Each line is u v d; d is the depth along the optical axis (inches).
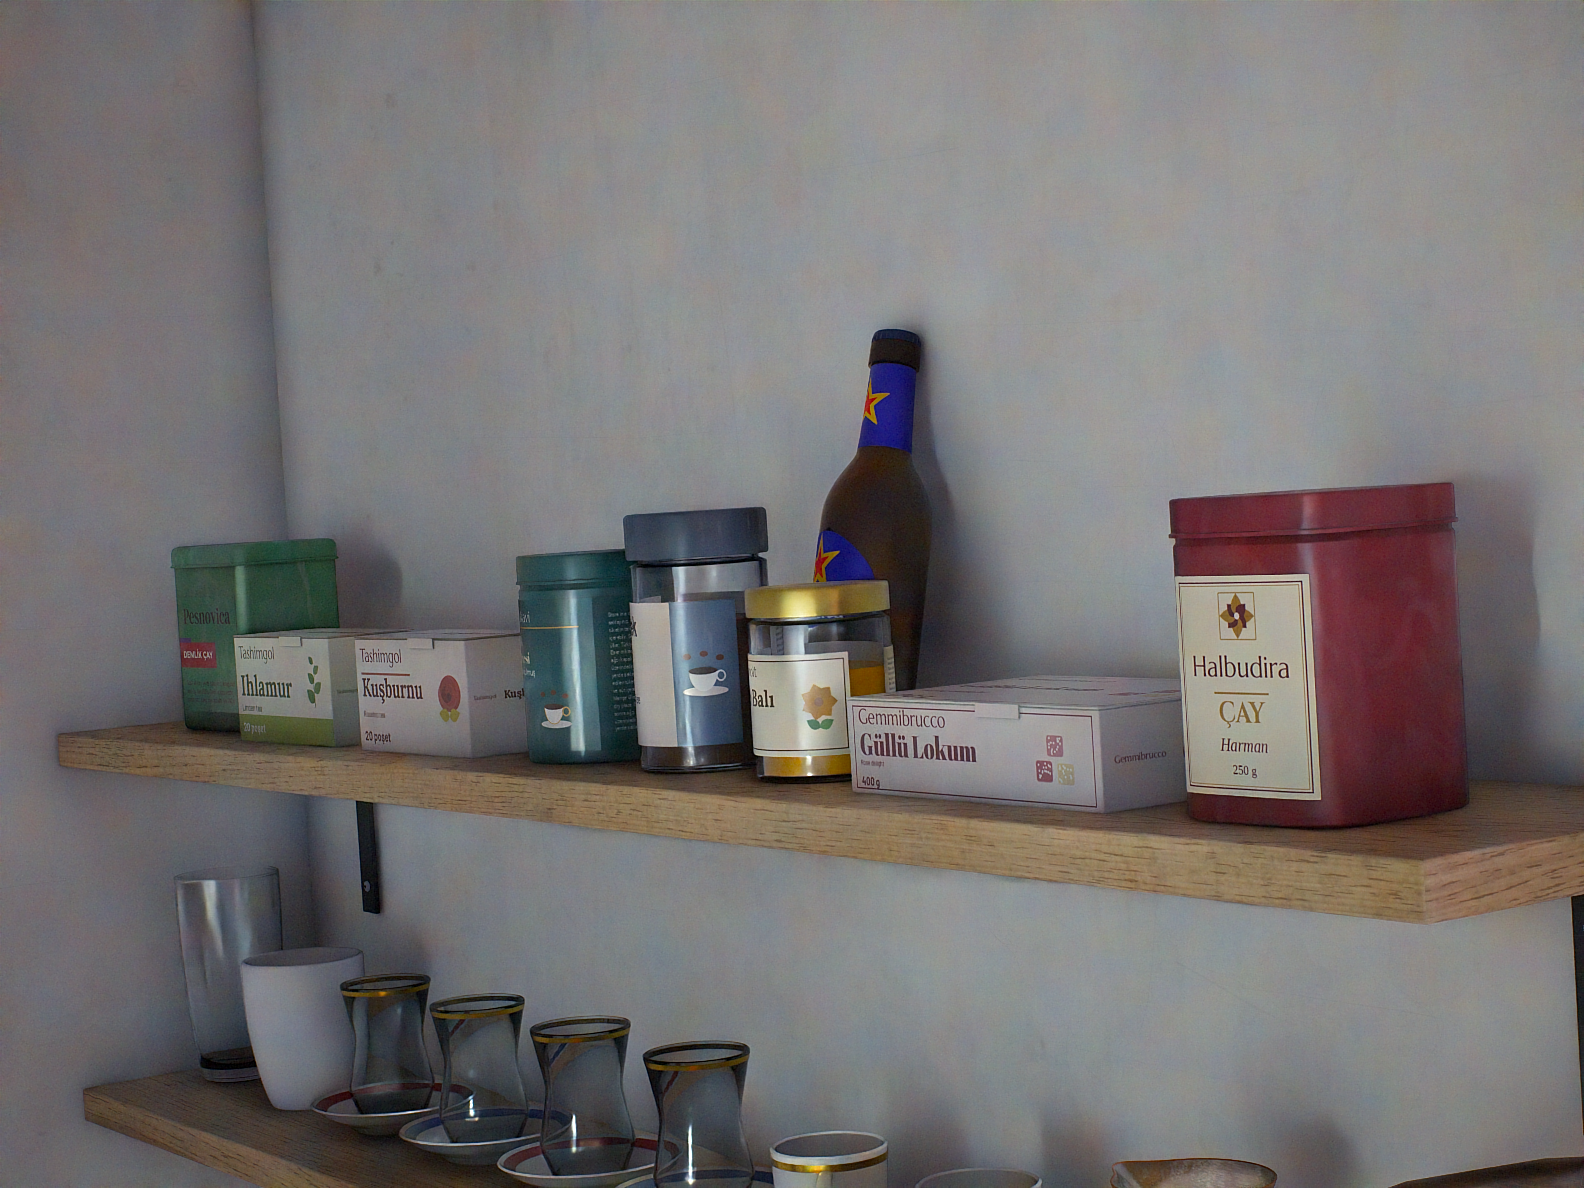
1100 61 56.88
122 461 85.26
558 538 75.15
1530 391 48.75
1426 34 50.04
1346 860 41.95
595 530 73.63
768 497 67.25
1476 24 49.13
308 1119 77.38
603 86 71.80
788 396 66.31
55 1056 84.01
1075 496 58.43
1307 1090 54.26
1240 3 53.64
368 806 84.56
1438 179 50.06
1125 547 57.31
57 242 84.15
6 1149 83.16
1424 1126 51.92
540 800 60.85
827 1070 66.98
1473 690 50.25
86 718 84.59
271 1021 78.03
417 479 81.22
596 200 72.45
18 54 83.51
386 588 83.23
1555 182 48.01
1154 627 56.79
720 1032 70.56
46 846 83.88
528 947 77.99
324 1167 71.56
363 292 83.07
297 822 88.43
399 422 81.85
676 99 69.19
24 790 83.51
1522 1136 50.07
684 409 69.88
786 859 67.72
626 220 71.38
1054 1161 60.49
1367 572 44.65
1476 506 49.89
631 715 63.31
